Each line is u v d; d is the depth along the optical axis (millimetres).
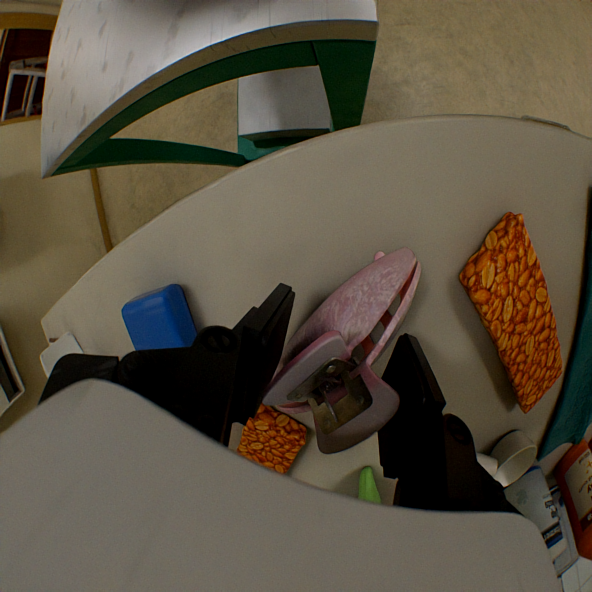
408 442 57
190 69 92
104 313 176
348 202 95
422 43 518
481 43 402
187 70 92
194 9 66
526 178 61
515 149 59
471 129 65
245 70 109
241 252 116
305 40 78
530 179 60
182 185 1003
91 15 61
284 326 87
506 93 452
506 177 66
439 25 449
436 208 84
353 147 86
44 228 744
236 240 115
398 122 77
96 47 77
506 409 105
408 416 60
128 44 77
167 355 52
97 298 173
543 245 67
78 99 97
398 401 66
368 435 72
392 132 78
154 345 129
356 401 74
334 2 57
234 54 87
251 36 73
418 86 605
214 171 942
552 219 60
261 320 63
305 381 74
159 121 899
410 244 93
